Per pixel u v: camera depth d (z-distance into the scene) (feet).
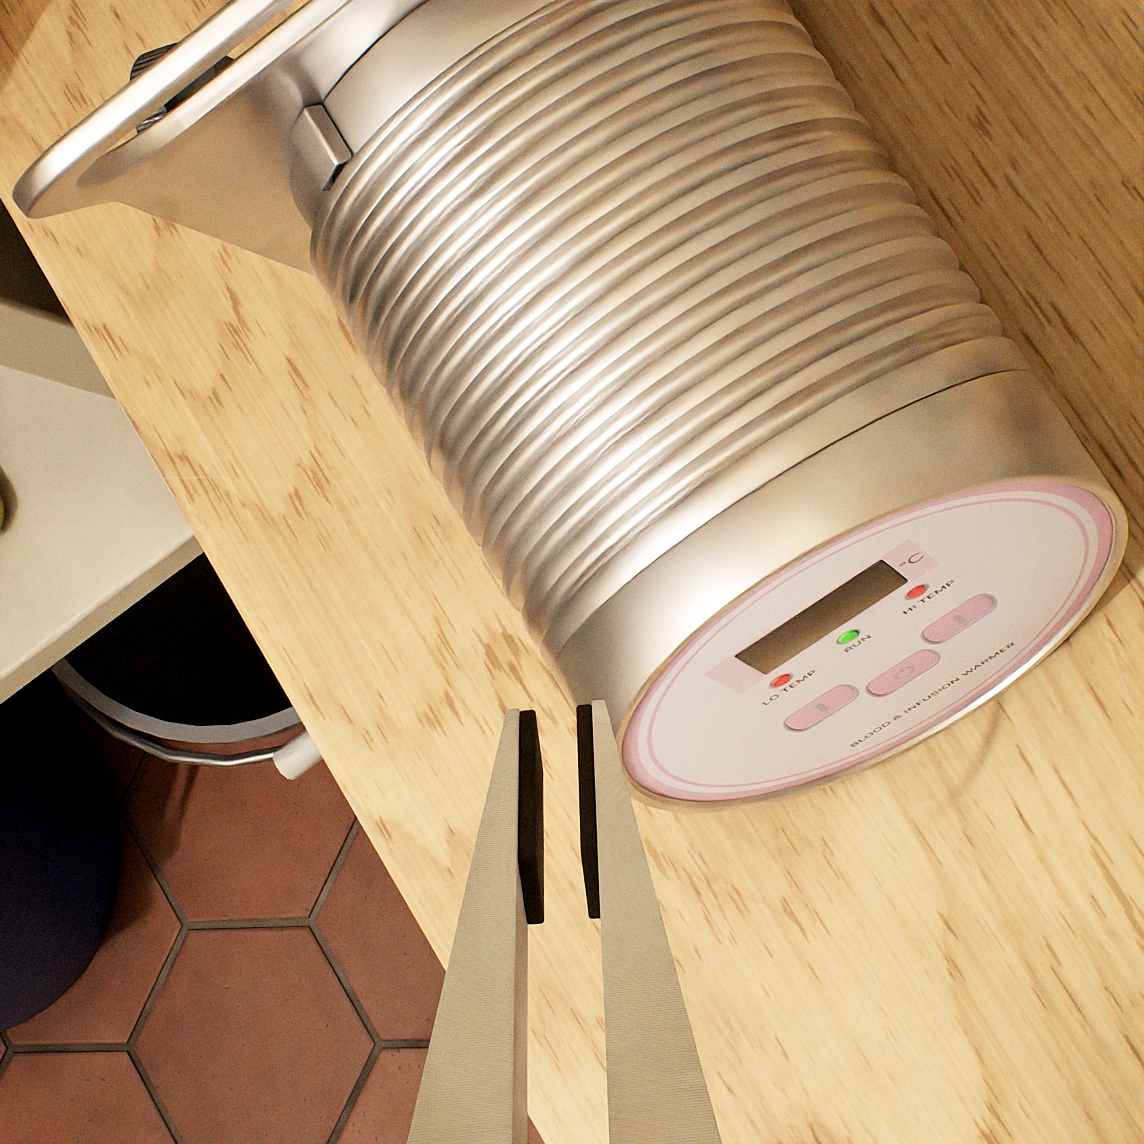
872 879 1.511
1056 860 1.473
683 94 1.272
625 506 1.236
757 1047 1.528
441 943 1.607
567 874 1.580
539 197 1.254
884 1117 1.497
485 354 1.275
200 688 4.450
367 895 4.839
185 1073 4.947
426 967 4.783
